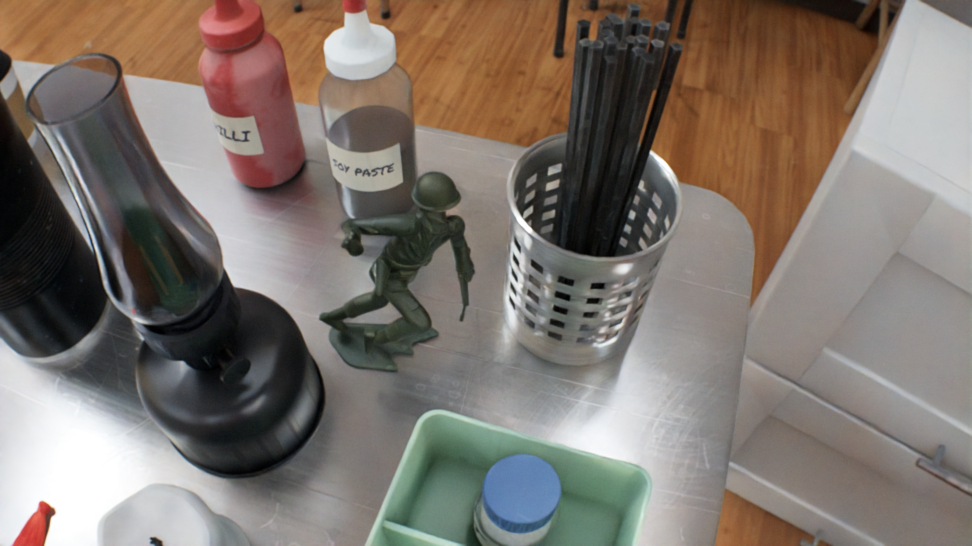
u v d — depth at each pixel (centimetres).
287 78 51.3
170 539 34.5
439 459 43.7
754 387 92.8
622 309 50.9
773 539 112.0
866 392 79.9
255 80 47.9
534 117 169.0
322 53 182.6
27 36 193.4
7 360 47.3
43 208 40.6
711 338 49.8
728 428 45.8
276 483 43.2
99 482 42.4
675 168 160.6
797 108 174.7
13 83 54.2
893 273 66.4
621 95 34.1
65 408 45.3
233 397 38.8
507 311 48.2
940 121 62.0
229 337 36.7
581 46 31.2
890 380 76.8
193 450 40.2
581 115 33.9
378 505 42.6
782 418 93.8
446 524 41.7
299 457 44.3
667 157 162.5
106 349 48.2
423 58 181.3
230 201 56.4
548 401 47.0
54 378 46.6
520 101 172.2
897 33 70.5
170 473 43.2
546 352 47.1
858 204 63.0
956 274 60.5
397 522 38.9
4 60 52.5
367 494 43.0
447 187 39.1
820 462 96.7
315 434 45.3
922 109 62.9
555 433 45.7
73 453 43.4
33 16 200.0
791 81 181.1
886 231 62.9
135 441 44.3
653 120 35.1
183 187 57.2
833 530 106.5
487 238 54.6
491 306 51.1
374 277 41.9
